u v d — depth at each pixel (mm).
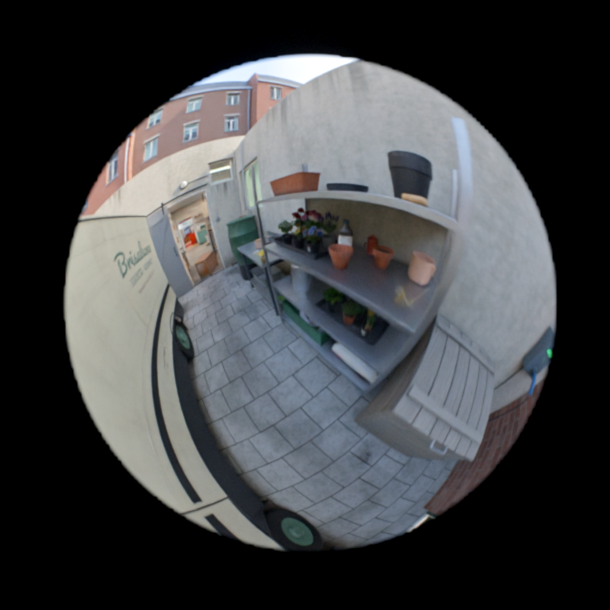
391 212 707
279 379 1267
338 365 1210
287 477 496
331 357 1277
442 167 230
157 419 207
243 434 802
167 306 1110
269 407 1047
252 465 554
